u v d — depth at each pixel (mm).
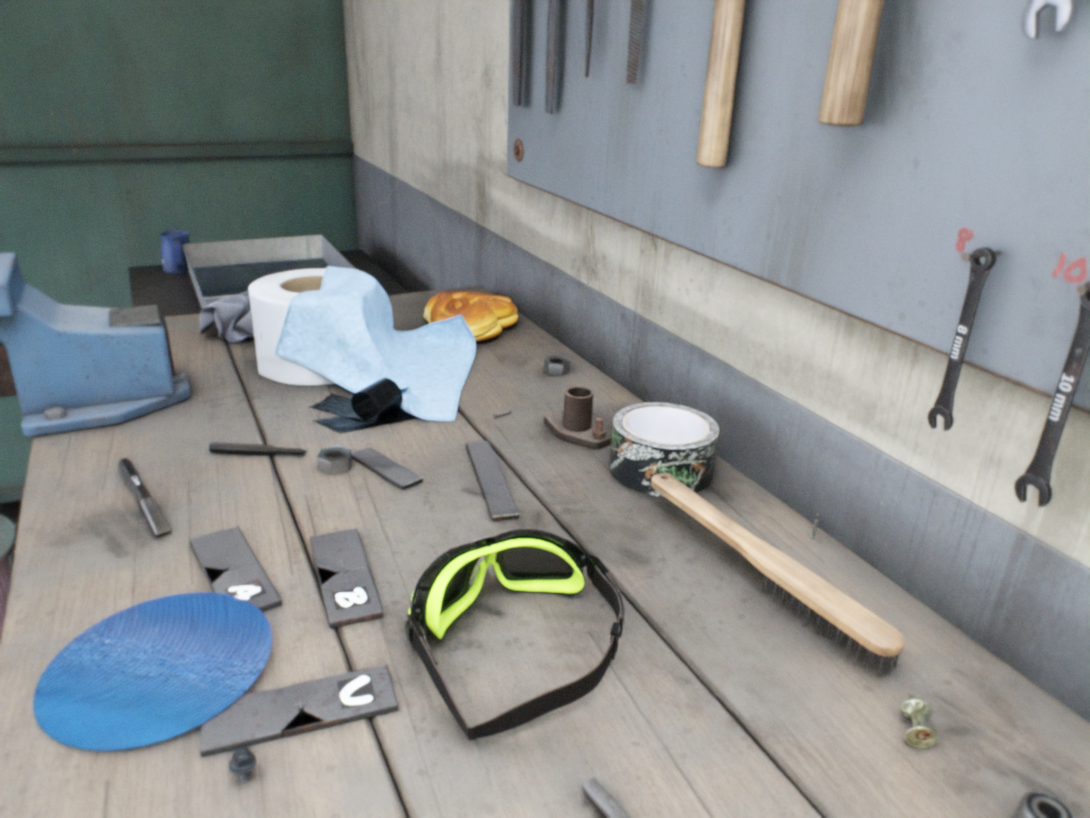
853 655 602
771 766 507
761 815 475
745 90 760
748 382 853
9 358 843
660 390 1007
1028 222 538
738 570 693
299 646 587
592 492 800
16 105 1817
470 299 1192
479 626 615
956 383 588
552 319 1248
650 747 517
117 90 1890
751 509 783
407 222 1836
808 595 616
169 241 1872
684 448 777
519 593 652
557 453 871
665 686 566
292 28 2002
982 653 610
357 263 2040
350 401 967
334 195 2204
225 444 838
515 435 905
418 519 744
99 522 719
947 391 594
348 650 587
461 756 505
